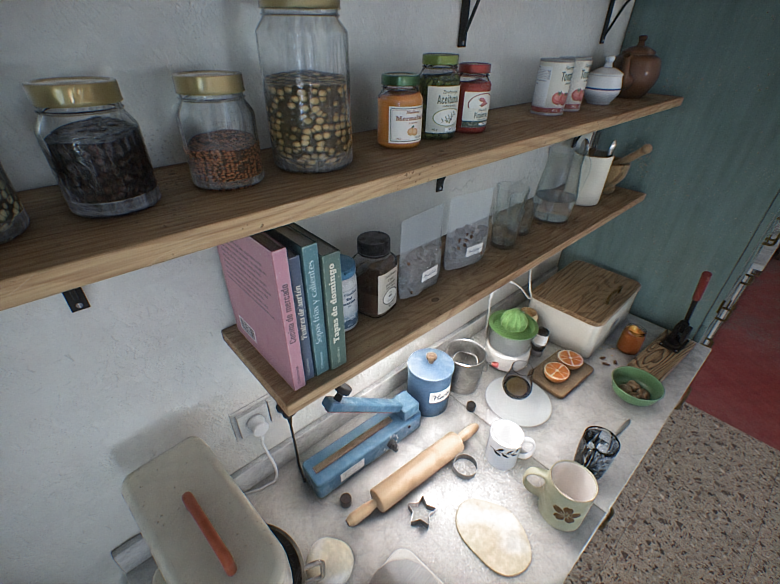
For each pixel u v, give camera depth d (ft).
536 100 2.993
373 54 2.292
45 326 1.771
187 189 1.548
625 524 5.799
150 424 2.346
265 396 2.875
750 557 5.457
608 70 3.298
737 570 5.323
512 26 2.977
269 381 2.041
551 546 2.805
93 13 1.450
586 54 3.846
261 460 3.076
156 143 1.757
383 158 1.949
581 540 2.841
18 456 1.928
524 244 3.378
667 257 4.640
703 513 5.947
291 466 3.287
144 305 2.025
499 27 2.889
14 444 1.893
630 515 5.908
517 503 3.056
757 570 5.326
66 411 1.989
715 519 5.876
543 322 4.596
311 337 1.932
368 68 2.309
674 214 4.430
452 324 4.367
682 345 4.480
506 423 3.328
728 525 5.807
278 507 3.006
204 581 1.687
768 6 3.369
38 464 2.008
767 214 3.862
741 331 9.578
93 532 2.400
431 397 3.559
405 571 2.591
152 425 2.358
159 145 1.768
